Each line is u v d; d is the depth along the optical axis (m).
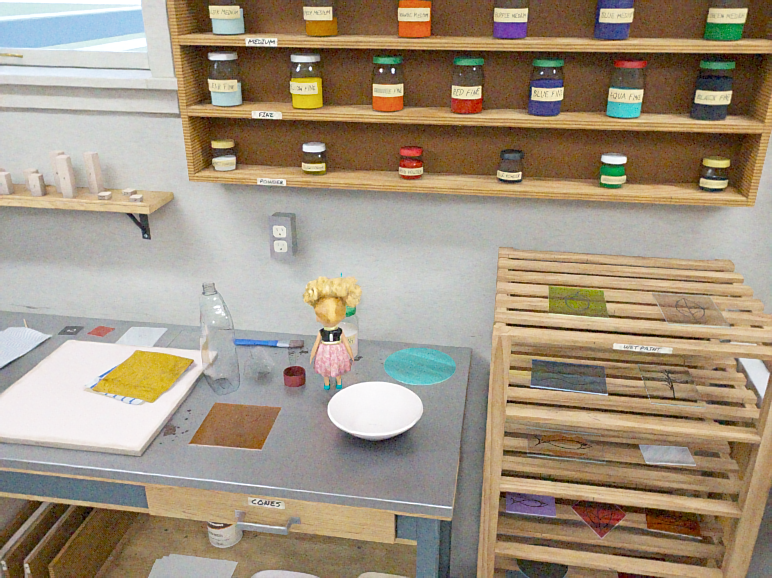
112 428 1.455
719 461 1.480
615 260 1.603
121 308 1.949
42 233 1.893
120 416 1.494
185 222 1.810
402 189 1.560
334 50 1.570
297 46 1.473
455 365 1.714
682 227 1.607
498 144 1.594
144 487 1.425
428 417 1.518
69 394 1.572
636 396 1.776
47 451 1.412
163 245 1.848
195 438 1.450
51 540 1.808
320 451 1.410
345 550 2.013
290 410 1.542
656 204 1.596
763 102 1.400
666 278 1.531
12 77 1.685
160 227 1.828
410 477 1.337
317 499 1.305
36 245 1.912
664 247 1.633
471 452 1.951
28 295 1.982
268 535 2.067
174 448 1.419
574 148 1.570
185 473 1.348
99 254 1.891
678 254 1.634
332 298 1.526
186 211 1.797
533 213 1.651
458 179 1.589
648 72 1.483
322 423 1.497
